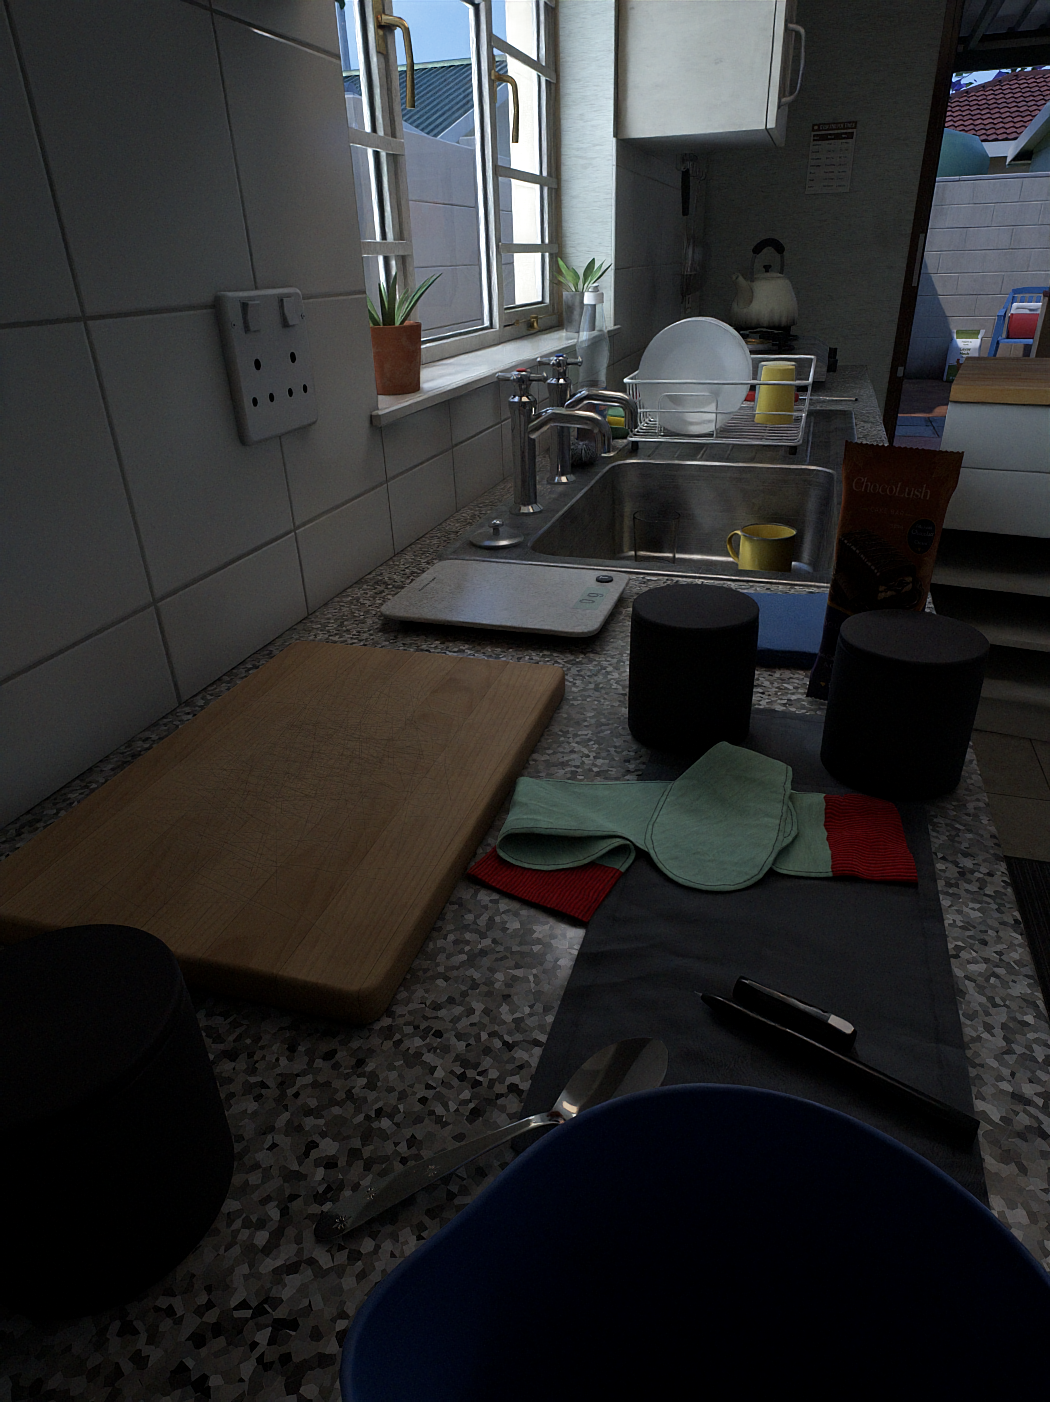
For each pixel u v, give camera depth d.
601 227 1.882
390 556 1.019
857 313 3.147
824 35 2.821
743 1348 0.225
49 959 0.304
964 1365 0.175
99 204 0.561
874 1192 0.184
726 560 1.476
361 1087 0.367
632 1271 0.212
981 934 0.438
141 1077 0.271
